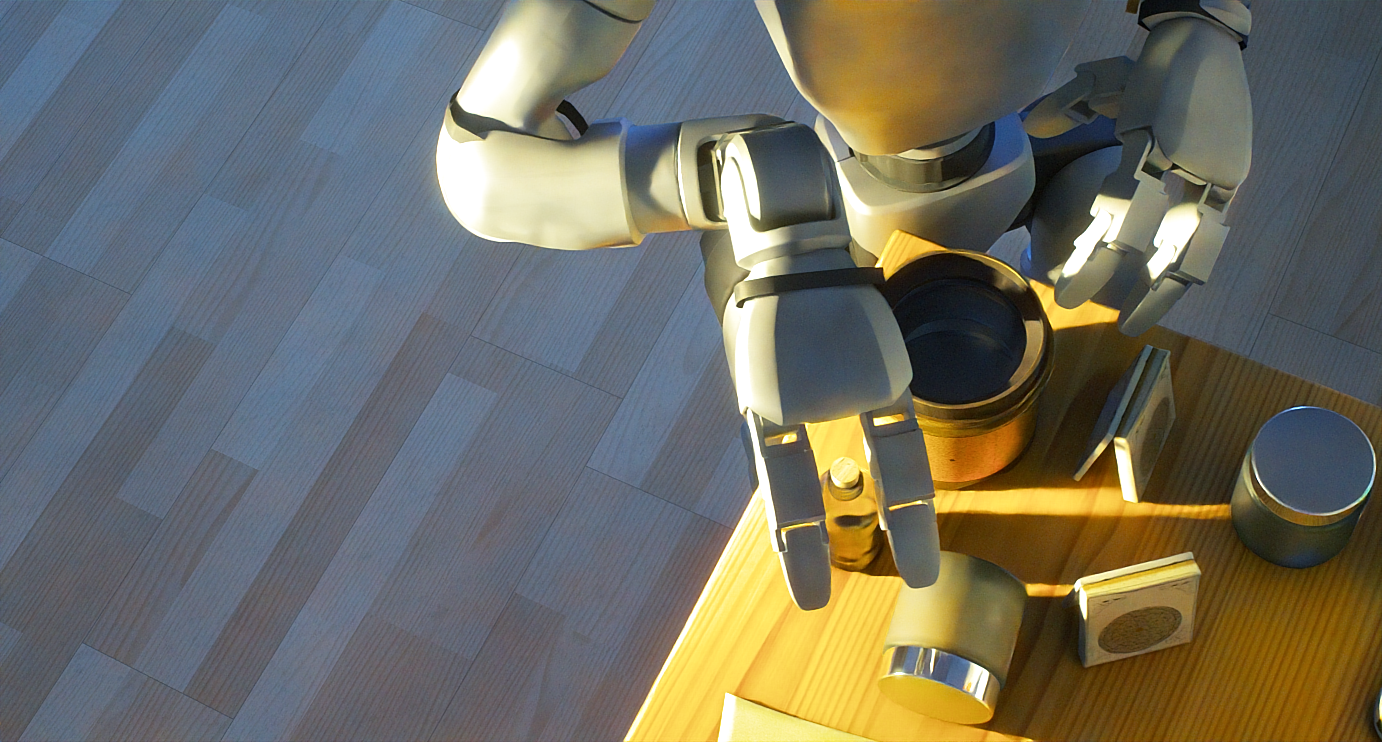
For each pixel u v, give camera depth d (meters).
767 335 0.972
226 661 2.009
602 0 1.005
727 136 1.031
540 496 2.057
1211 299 2.079
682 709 1.099
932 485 0.979
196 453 2.126
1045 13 1.115
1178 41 1.052
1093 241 1.047
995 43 1.119
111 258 2.257
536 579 2.014
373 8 2.386
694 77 2.286
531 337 2.148
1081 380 1.167
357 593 2.029
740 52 2.296
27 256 2.271
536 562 2.023
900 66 1.111
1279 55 2.212
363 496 2.080
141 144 2.329
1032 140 1.338
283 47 2.373
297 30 2.383
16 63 2.407
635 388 2.104
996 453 1.108
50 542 2.095
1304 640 1.079
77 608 2.055
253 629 2.022
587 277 2.176
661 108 2.271
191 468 2.118
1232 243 2.107
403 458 2.096
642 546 2.018
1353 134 2.154
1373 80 2.184
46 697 2.012
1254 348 2.047
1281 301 2.069
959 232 1.307
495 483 2.070
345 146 2.295
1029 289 1.078
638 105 2.276
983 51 1.122
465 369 2.138
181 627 2.032
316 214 2.255
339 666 1.993
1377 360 2.026
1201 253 1.078
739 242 0.992
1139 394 1.077
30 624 2.053
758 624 1.118
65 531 2.099
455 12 2.370
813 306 0.976
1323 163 2.141
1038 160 1.337
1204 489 1.126
